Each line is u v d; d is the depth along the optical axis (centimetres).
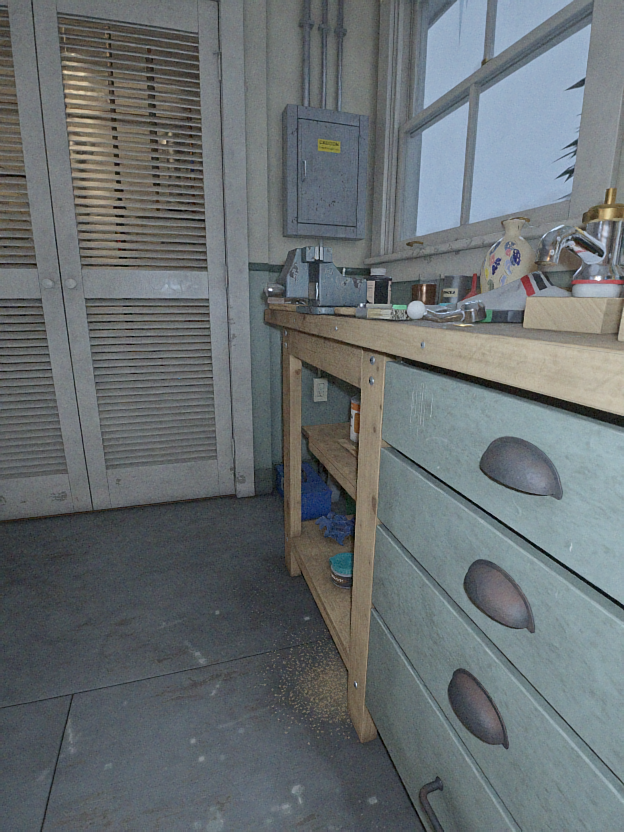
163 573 147.1
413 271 164.8
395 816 76.4
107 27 203.9
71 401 173.1
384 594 73.4
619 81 82.3
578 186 93.9
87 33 223.1
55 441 175.3
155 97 271.9
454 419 50.8
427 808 55.7
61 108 146.0
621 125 83.9
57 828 72.7
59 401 171.6
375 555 76.0
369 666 82.4
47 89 143.3
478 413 46.5
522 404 40.3
